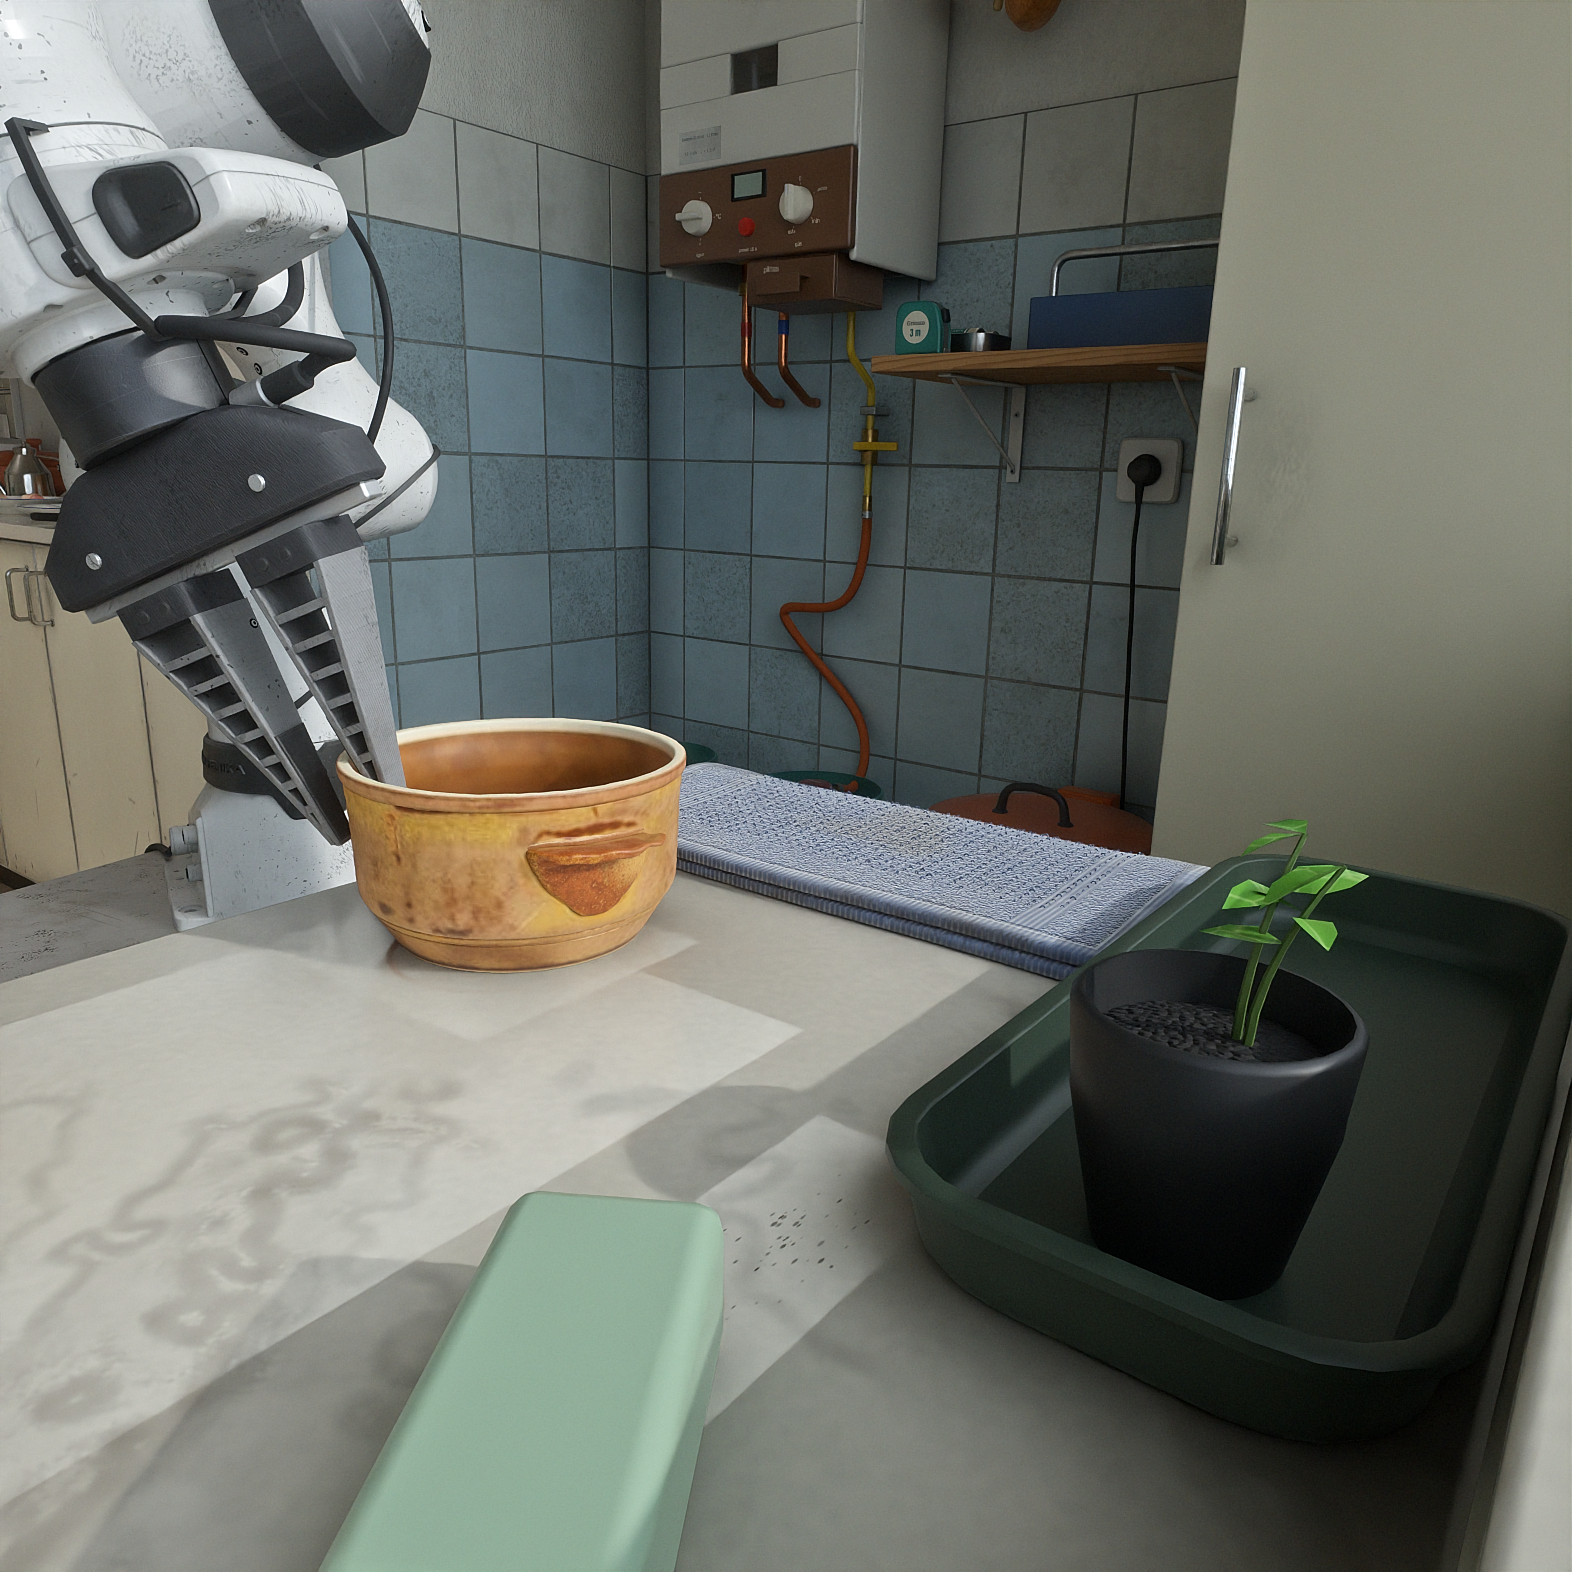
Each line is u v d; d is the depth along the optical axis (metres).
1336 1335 0.252
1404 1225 0.290
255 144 0.442
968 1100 0.305
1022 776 1.742
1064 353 1.336
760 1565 0.200
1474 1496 0.213
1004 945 0.453
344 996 0.407
